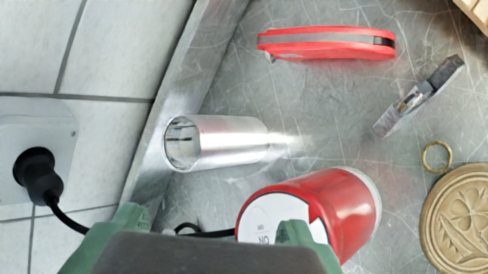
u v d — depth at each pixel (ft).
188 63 1.190
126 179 1.444
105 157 1.289
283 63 1.168
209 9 1.121
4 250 1.085
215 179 1.336
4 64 0.799
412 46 0.924
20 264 1.182
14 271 1.169
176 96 1.234
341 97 1.056
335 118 1.069
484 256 0.774
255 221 0.770
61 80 0.985
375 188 0.996
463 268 0.800
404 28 0.935
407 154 0.942
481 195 0.790
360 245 0.838
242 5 1.222
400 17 0.939
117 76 1.142
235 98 1.279
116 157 1.334
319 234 0.685
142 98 1.289
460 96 0.848
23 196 0.878
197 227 1.372
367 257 1.005
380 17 0.975
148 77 1.250
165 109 1.228
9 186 0.823
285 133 1.167
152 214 1.504
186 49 1.151
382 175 0.985
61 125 0.881
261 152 1.180
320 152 1.098
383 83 0.980
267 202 0.753
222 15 1.180
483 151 0.810
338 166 1.064
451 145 0.866
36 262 1.254
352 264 1.032
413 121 0.931
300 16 1.127
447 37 0.861
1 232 1.043
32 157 0.820
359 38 0.869
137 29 1.099
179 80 1.202
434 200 0.861
